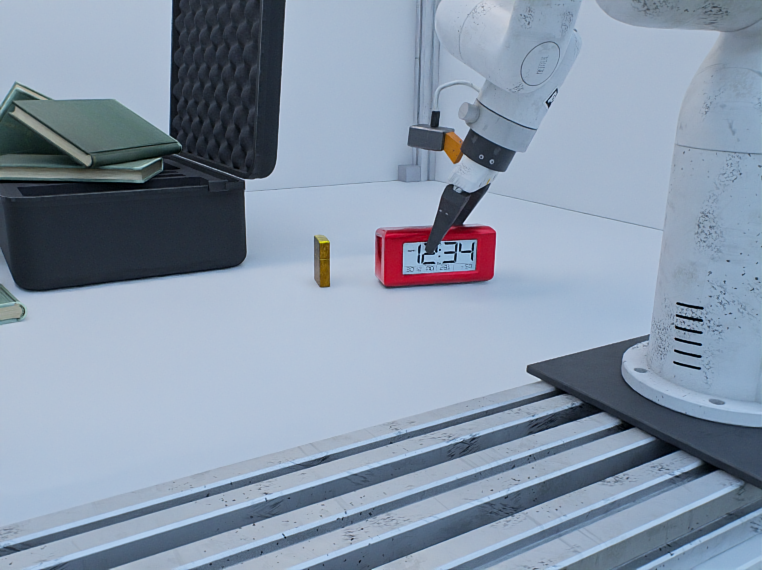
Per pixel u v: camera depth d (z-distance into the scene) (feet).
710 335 1.424
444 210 2.644
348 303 2.599
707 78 1.402
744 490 1.245
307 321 2.406
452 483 1.242
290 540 1.091
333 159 5.250
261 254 3.273
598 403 1.500
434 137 2.681
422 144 2.706
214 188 2.852
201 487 1.201
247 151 3.074
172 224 2.836
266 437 1.641
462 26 2.296
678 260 1.457
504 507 1.207
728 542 1.261
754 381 1.414
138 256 2.800
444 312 2.517
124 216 2.736
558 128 4.449
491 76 2.244
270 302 2.597
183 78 3.784
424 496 1.215
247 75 3.067
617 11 1.264
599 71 4.125
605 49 4.069
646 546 1.126
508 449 1.335
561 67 2.449
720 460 1.274
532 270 3.073
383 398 1.846
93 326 2.330
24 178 3.018
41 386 1.886
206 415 1.741
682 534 1.219
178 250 2.874
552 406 1.511
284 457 1.296
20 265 2.627
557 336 2.302
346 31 5.056
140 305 2.543
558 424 1.512
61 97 4.227
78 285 2.737
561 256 3.317
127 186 3.146
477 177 2.575
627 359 1.626
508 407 1.535
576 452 1.328
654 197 3.926
